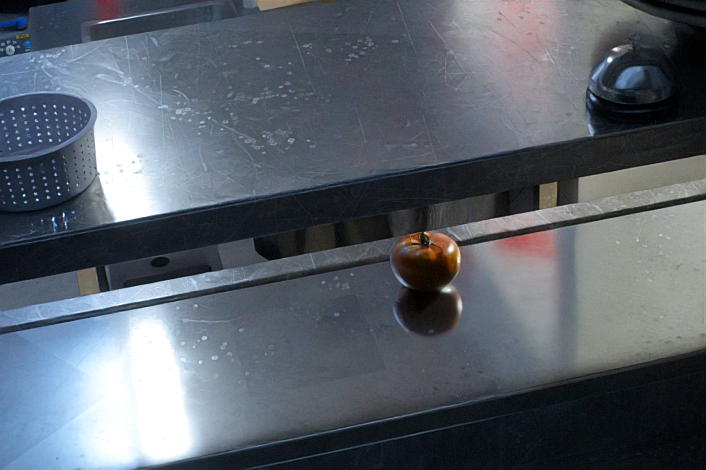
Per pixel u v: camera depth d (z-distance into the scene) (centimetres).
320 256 158.3
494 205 272.0
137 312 151.7
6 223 108.5
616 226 159.6
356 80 126.4
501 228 160.6
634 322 142.9
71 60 136.0
